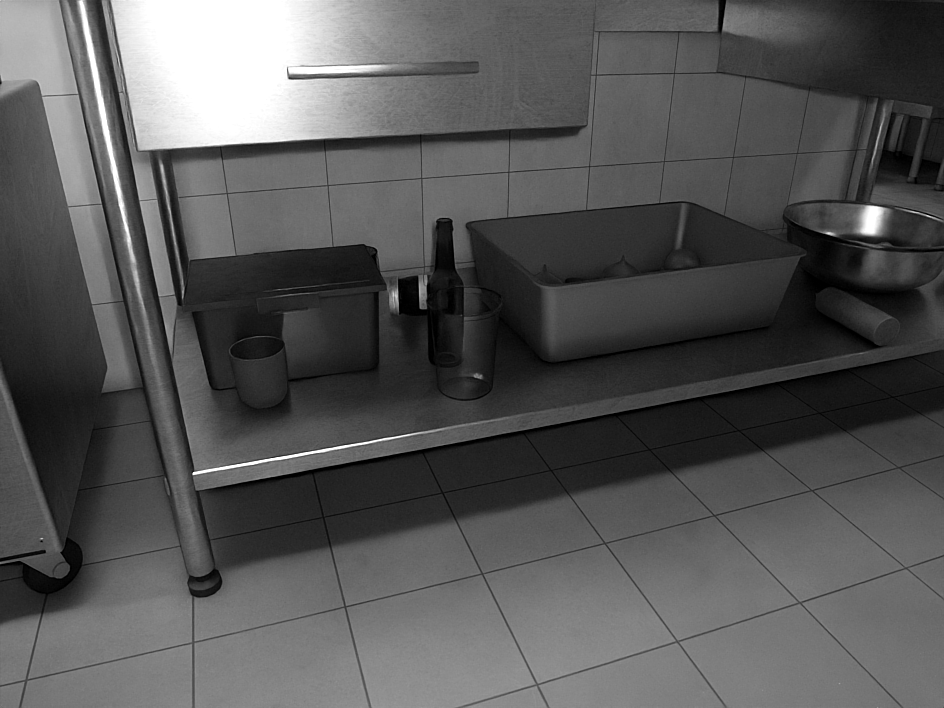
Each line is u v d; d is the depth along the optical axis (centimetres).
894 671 87.6
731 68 151.4
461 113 81.6
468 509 116.4
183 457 89.3
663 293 118.8
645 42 155.4
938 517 114.3
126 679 86.3
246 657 89.6
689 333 126.1
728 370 117.3
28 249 94.0
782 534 110.9
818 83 129.8
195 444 97.2
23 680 85.7
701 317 125.0
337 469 126.0
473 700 84.4
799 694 84.9
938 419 141.5
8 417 80.4
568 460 128.8
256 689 85.4
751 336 129.2
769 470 126.1
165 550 106.9
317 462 96.7
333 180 146.3
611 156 164.7
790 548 108.0
